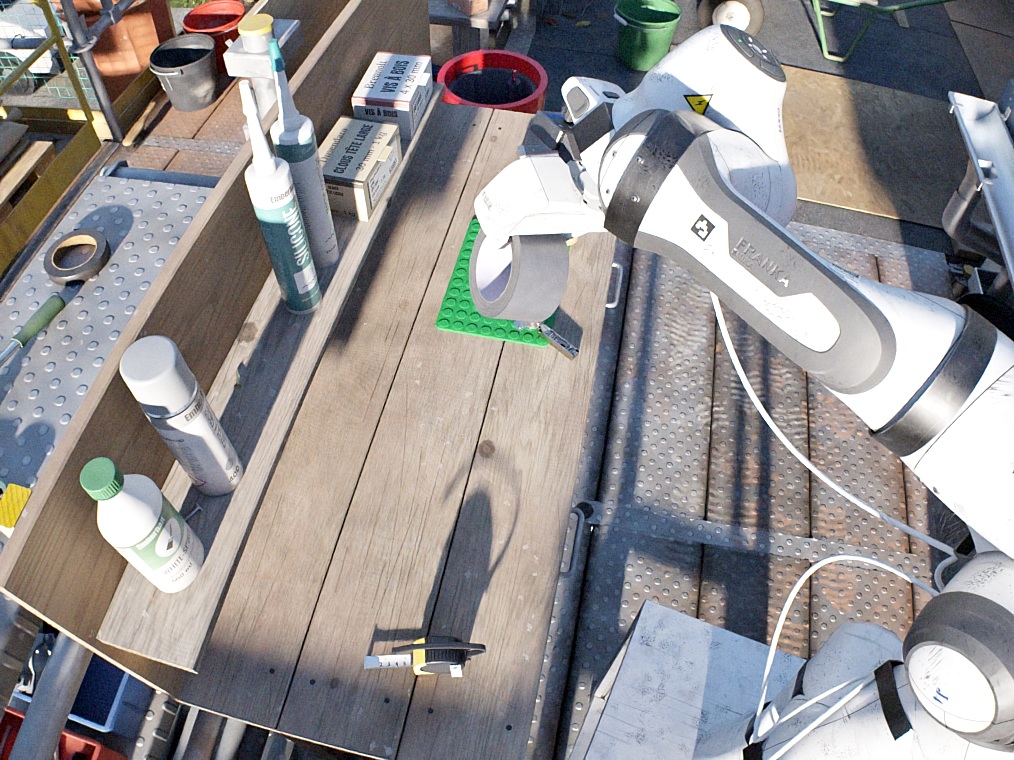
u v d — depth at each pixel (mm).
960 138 3078
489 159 1503
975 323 432
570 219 727
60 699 742
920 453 445
